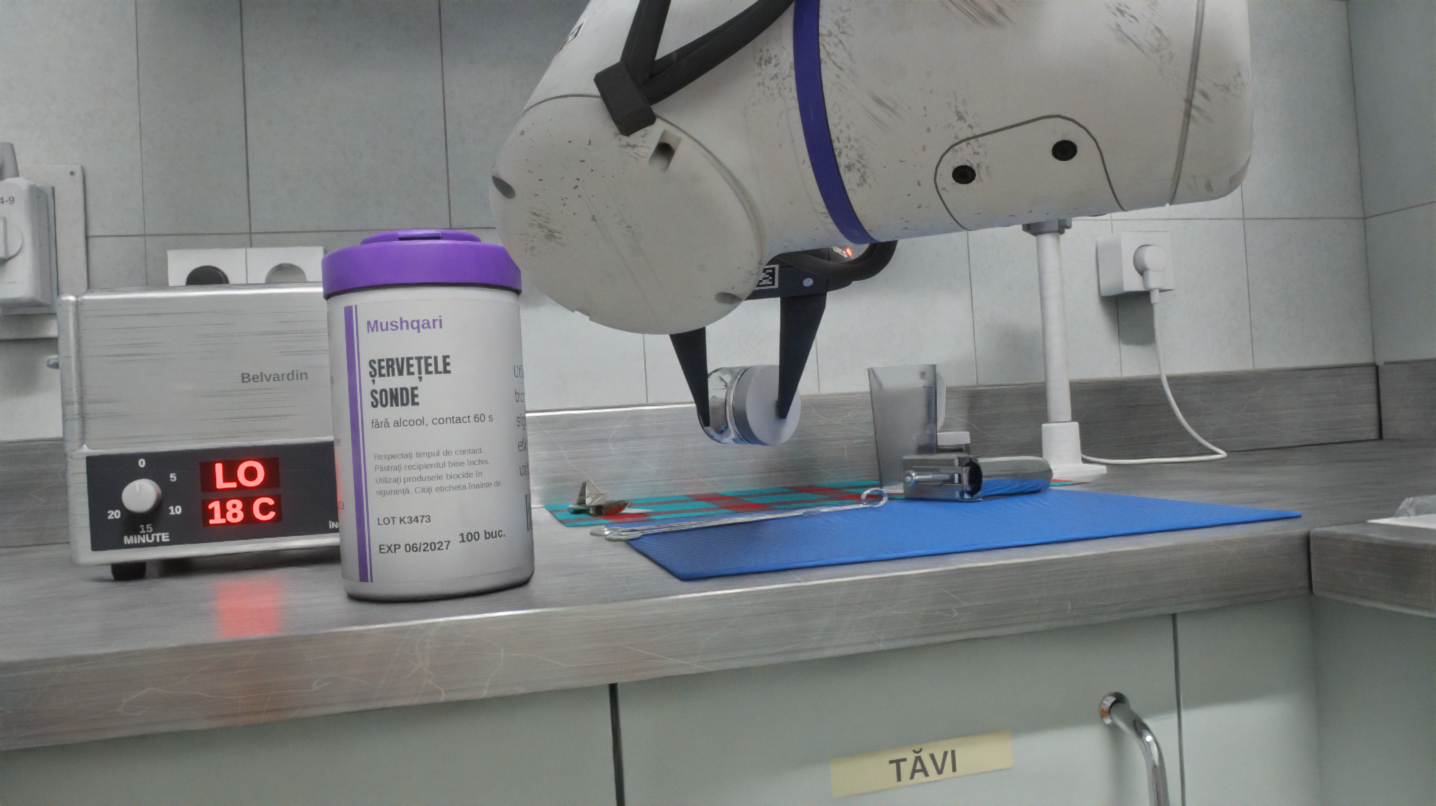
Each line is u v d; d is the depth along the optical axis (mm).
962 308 1238
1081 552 564
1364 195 1383
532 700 527
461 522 533
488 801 520
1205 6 270
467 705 519
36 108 1005
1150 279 1221
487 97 1111
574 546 733
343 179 1073
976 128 304
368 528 533
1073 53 285
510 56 1117
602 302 378
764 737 555
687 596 510
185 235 1036
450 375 534
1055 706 597
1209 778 621
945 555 584
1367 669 602
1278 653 635
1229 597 585
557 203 346
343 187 1073
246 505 687
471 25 1108
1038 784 594
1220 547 585
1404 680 577
